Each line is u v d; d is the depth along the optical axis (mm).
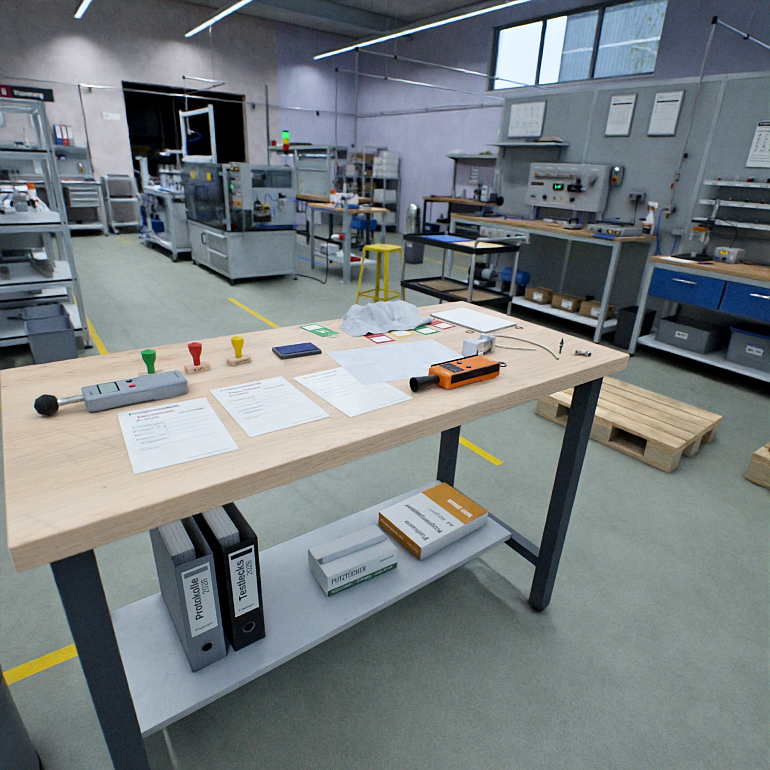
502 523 1725
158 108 12819
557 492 1455
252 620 1194
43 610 1537
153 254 7377
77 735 1205
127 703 771
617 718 1309
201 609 1091
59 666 1369
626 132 4305
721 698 1369
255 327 4308
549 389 1102
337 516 2030
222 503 700
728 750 1240
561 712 1319
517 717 1302
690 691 1386
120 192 9378
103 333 3986
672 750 1237
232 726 1247
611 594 1709
